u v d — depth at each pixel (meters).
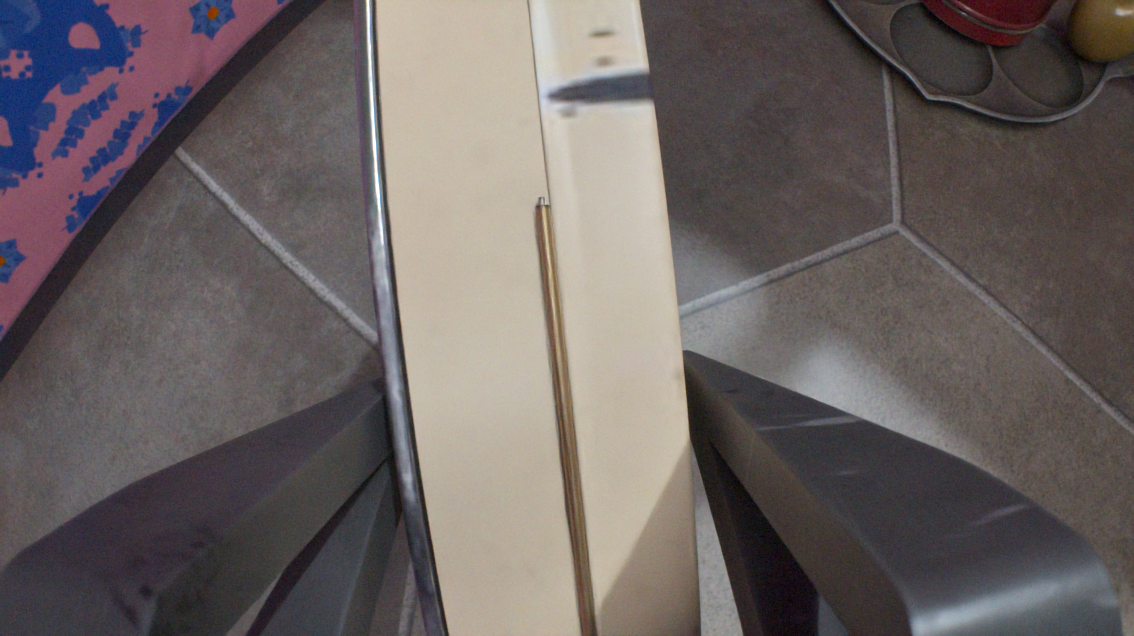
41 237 0.324
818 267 0.316
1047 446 0.282
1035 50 0.345
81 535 0.052
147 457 0.306
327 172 0.346
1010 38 0.328
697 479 0.291
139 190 0.354
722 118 0.342
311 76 0.366
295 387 0.313
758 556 0.085
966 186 0.325
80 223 0.347
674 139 0.340
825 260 0.317
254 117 0.361
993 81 0.333
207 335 0.323
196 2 0.324
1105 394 0.286
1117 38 0.302
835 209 0.324
